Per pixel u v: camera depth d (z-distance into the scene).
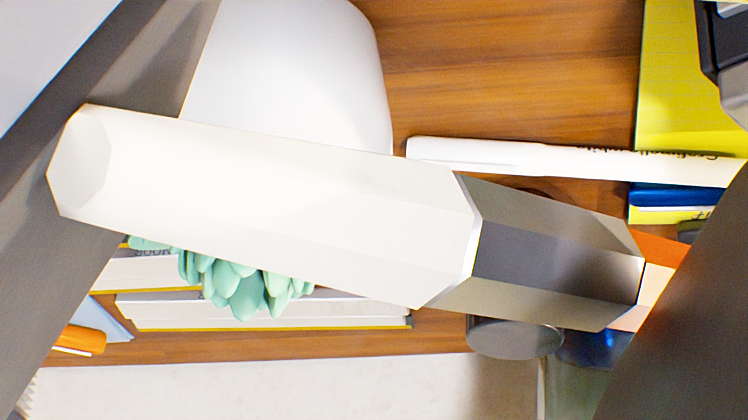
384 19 0.508
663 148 0.560
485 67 0.529
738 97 0.403
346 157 0.068
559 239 0.079
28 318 0.069
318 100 0.460
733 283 0.073
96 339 0.723
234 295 0.478
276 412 0.763
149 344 0.748
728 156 0.562
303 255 0.065
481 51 0.521
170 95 0.082
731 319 0.070
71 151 0.058
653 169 0.555
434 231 0.071
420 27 0.511
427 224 0.070
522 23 0.506
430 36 0.515
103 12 0.065
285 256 0.065
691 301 0.080
